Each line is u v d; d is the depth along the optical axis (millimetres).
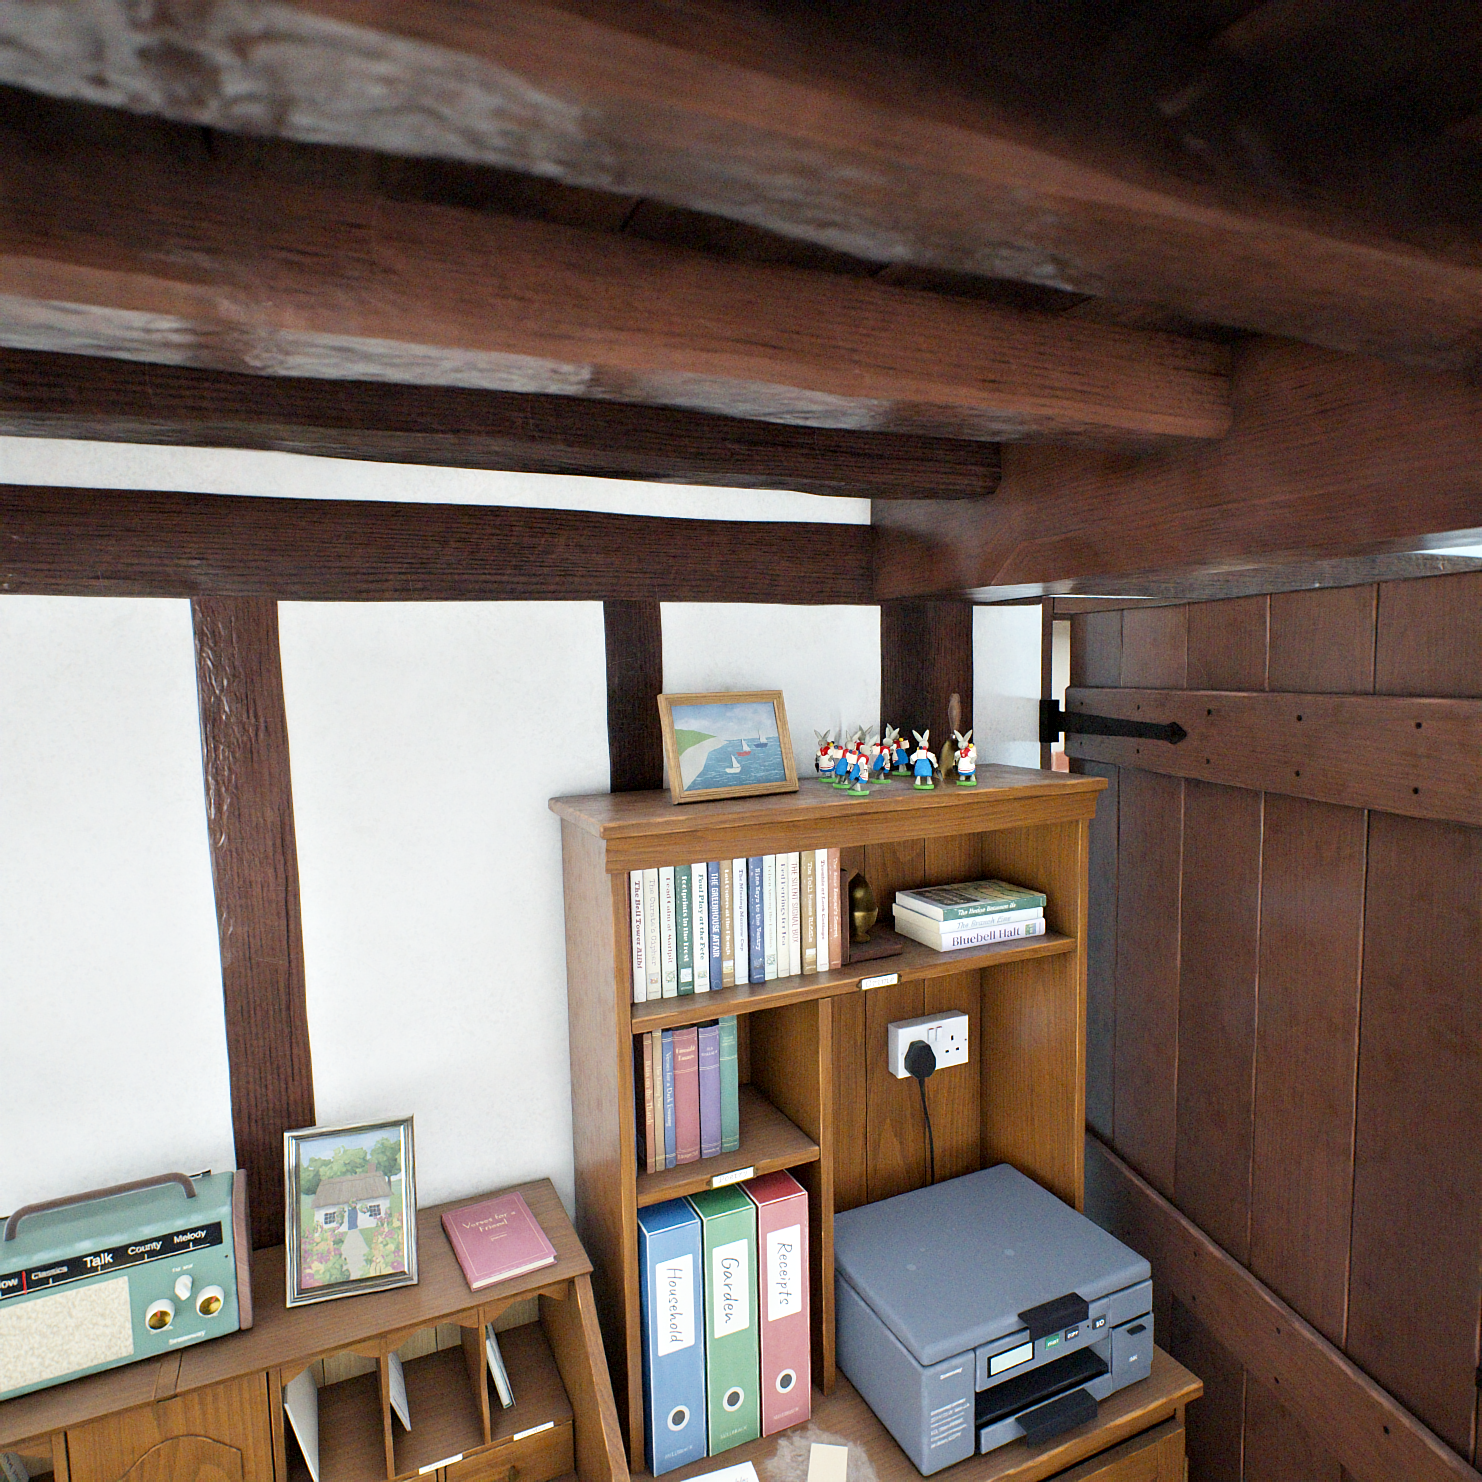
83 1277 1014
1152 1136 1553
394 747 1293
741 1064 1529
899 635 1620
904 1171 1685
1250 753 1268
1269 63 501
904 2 414
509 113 390
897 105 414
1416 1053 1060
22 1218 1027
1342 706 1116
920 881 1653
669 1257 1216
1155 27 471
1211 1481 1438
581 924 1306
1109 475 1114
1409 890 1061
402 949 1317
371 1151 1194
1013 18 437
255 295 598
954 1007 1705
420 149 414
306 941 1264
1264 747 1242
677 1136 1282
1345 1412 1150
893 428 917
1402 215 558
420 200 629
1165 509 1044
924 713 1654
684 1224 1223
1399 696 1048
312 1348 1069
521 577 1342
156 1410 1028
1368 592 1100
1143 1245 1552
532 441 1019
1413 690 1047
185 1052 1213
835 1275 1402
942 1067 1660
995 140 437
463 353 668
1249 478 950
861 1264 1373
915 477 1230
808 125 407
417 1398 1266
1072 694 1704
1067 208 482
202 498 1170
